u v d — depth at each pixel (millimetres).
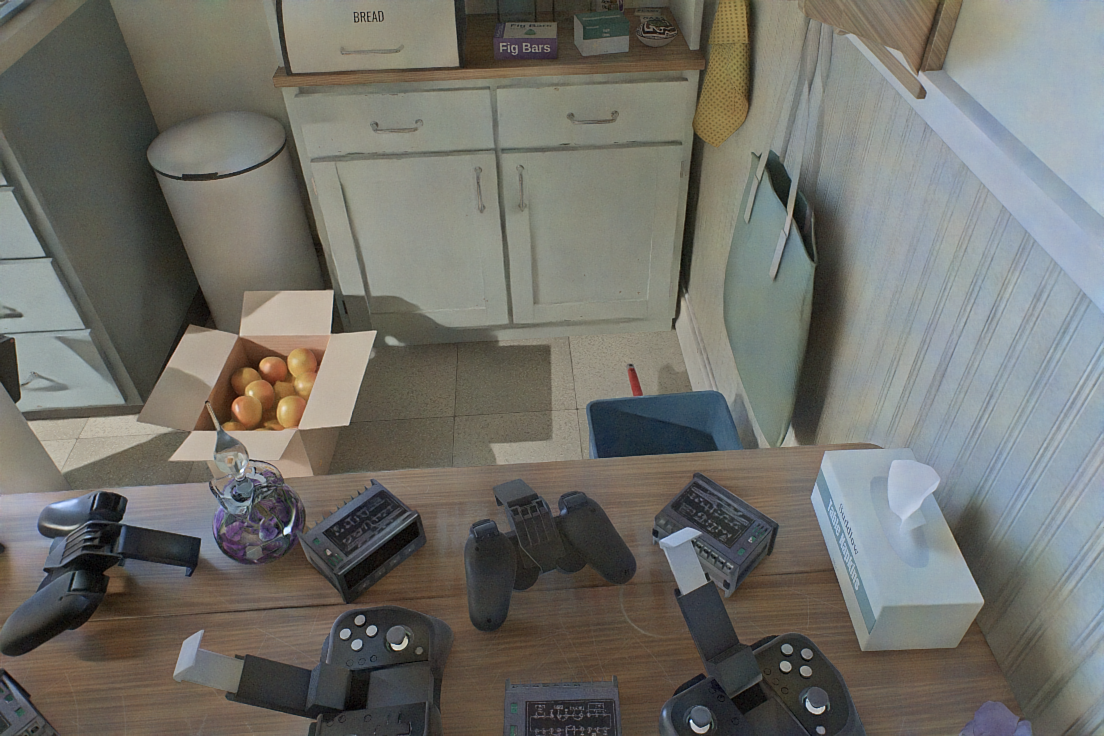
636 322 2170
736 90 1452
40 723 618
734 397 1663
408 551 771
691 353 2008
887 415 947
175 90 1961
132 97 1896
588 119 1716
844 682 632
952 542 694
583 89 1671
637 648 705
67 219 1597
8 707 627
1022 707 709
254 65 1934
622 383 2043
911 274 869
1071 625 637
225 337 1851
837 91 1041
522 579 716
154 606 743
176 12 1841
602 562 721
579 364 2100
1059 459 640
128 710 670
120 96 1838
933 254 819
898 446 923
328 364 1783
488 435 1914
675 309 2112
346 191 1801
